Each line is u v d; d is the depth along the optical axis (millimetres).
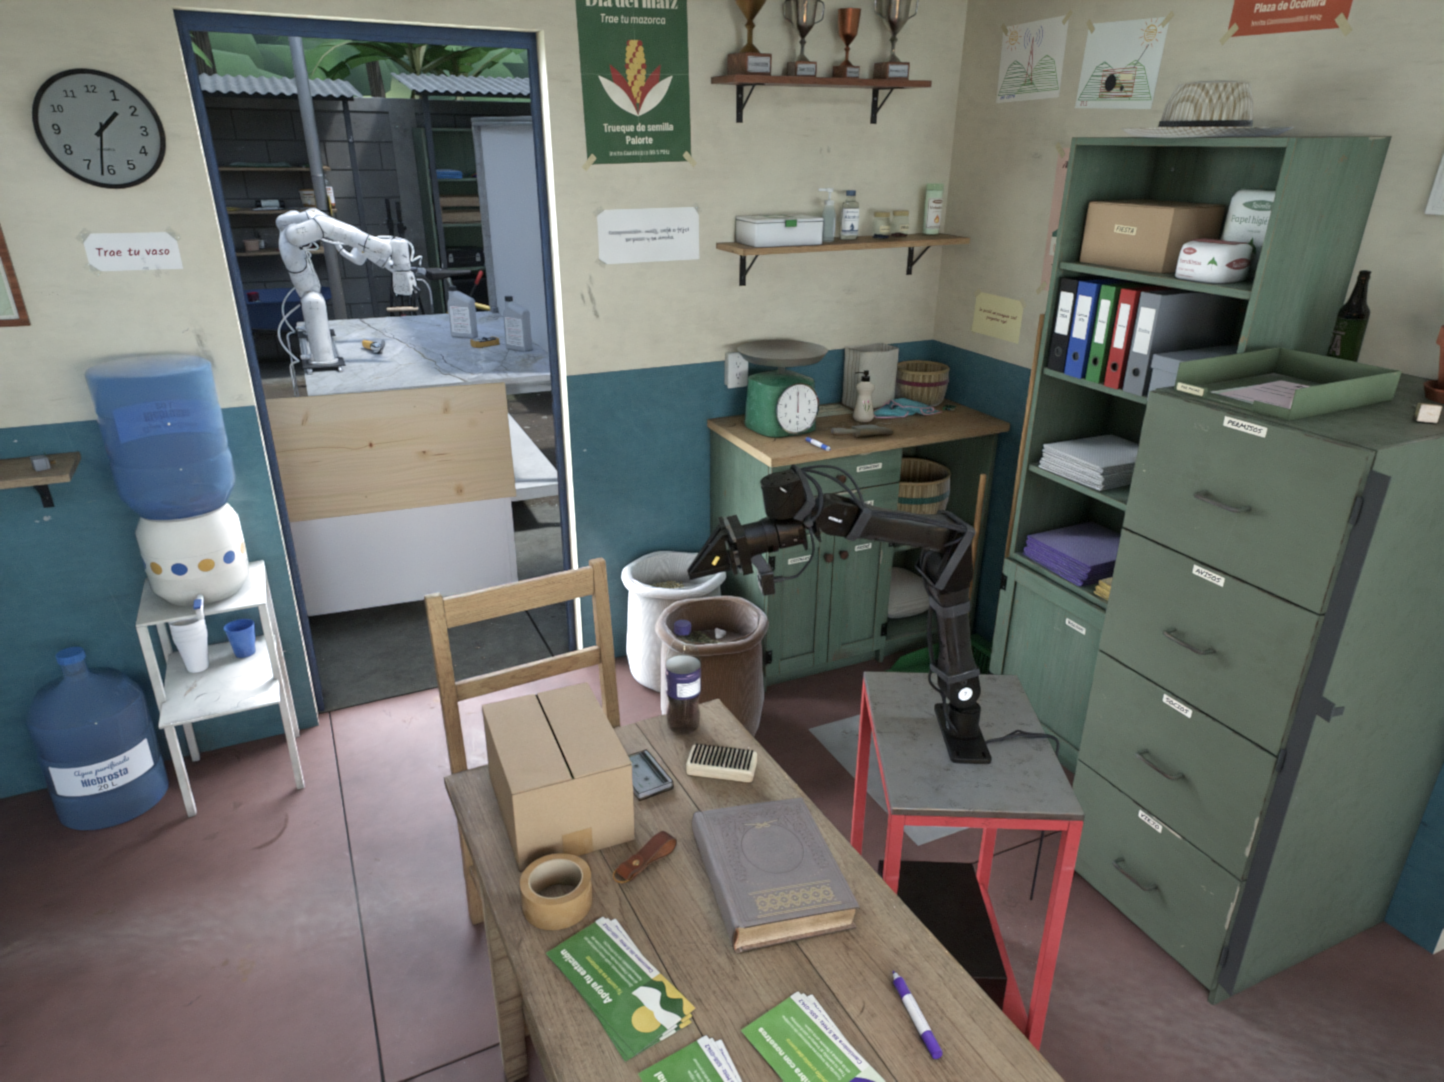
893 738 1825
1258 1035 2062
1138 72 2591
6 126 2216
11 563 2541
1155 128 2147
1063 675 2786
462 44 2617
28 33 2175
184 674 2655
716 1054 1187
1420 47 1989
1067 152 2852
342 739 3011
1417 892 2280
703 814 1528
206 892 2414
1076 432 2832
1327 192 2035
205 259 2473
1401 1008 2135
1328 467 1663
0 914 2353
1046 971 1778
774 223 2931
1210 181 2440
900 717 1891
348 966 2203
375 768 2876
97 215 2346
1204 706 1981
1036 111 2938
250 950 2246
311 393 3942
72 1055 2002
